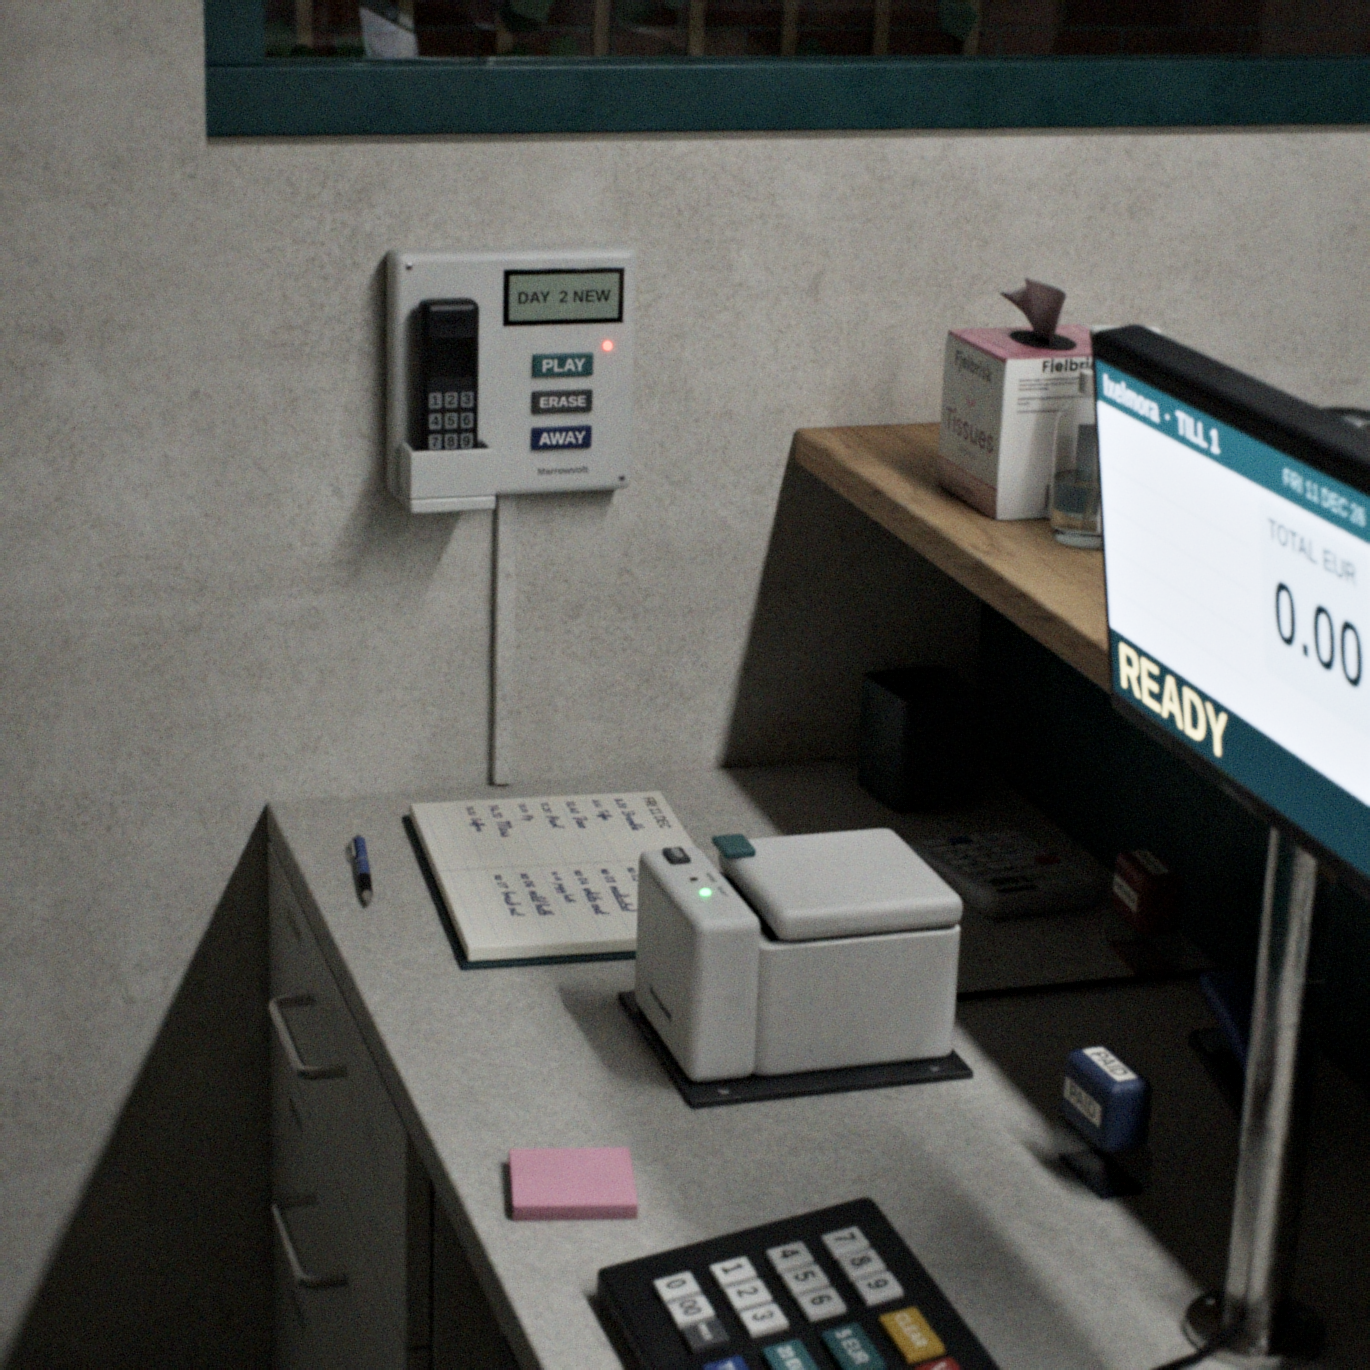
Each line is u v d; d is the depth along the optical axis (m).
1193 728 1.649
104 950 2.497
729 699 2.594
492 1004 2.125
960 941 2.260
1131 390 1.640
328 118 2.389
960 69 2.532
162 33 2.282
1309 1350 1.697
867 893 2.014
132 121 2.295
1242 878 2.193
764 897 2.010
